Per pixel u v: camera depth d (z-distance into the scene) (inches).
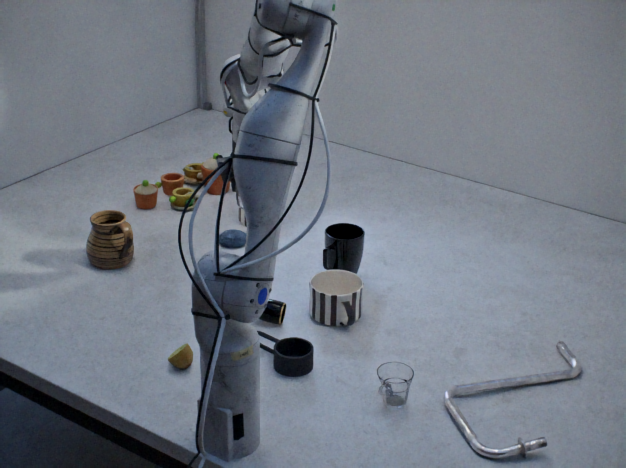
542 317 83.16
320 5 60.44
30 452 100.36
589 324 82.36
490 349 78.91
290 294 85.56
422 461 67.15
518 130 101.57
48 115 104.92
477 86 102.43
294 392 73.55
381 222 97.62
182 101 121.03
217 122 119.46
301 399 72.83
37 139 104.59
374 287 86.86
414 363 77.06
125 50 111.28
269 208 61.49
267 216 61.51
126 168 107.44
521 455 67.85
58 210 98.45
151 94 116.44
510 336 80.58
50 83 103.99
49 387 74.31
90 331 79.97
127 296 84.72
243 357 63.93
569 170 99.96
